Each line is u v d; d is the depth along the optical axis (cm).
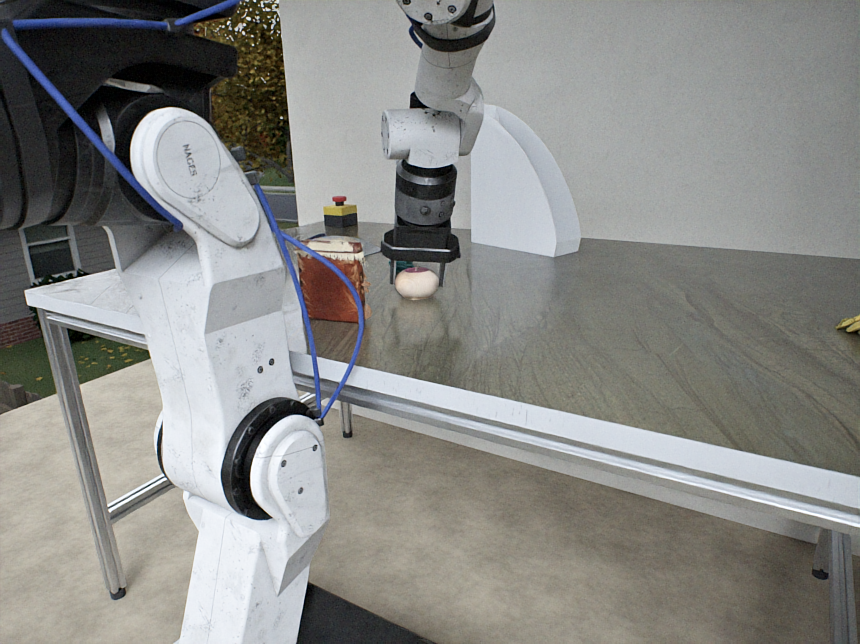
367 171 183.3
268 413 67.4
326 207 168.4
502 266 117.9
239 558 72.1
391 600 131.5
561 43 142.6
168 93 61.0
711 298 93.7
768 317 84.3
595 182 147.6
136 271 63.5
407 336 81.3
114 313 97.0
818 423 55.3
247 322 64.7
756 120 125.9
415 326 85.1
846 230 122.8
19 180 43.6
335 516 160.4
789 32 118.5
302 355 76.5
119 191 49.8
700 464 53.5
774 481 50.5
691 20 127.0
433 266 119.6
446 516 159.0
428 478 176.2
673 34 129.6
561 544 147.1
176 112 50.4
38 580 139.7
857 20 112.3
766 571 135.7
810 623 121.2
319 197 196.4
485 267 117.5
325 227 168.2
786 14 117.9
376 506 164.1
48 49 43.0
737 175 130.7
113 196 49.7
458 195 169.0
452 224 172.6
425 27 66.2
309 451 69.3
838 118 118.2
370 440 198.3
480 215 137.7
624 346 75.4
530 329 82.5
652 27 131.3
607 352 73.7
